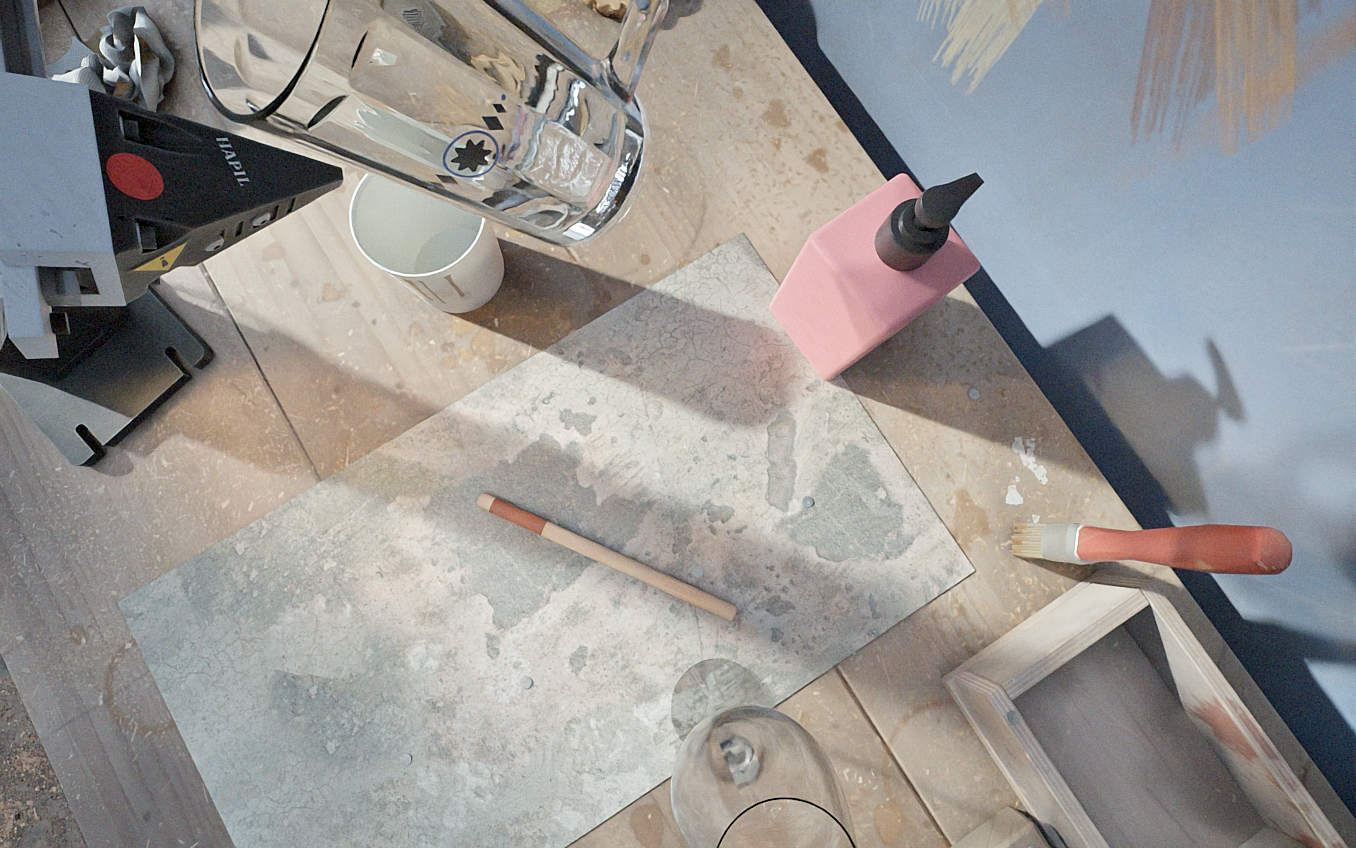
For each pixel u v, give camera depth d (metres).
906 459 0.489
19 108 0.143
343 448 0.486
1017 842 0.419
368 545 0.475
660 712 0.458
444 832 0.444
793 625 0.468
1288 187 0.317
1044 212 0.456
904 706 0.460
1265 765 0.404
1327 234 0.314
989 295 0.555
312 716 0.456
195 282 0.507
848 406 0.494
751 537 0.478
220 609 0.467
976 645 0.468
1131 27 0.340
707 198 0.521
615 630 0.466
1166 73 0.338
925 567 0.475
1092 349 0.485
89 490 0.480
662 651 0.464
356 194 0.419
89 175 0.148
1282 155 0.312
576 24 0.545
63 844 1.217
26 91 0.144
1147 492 0.516
